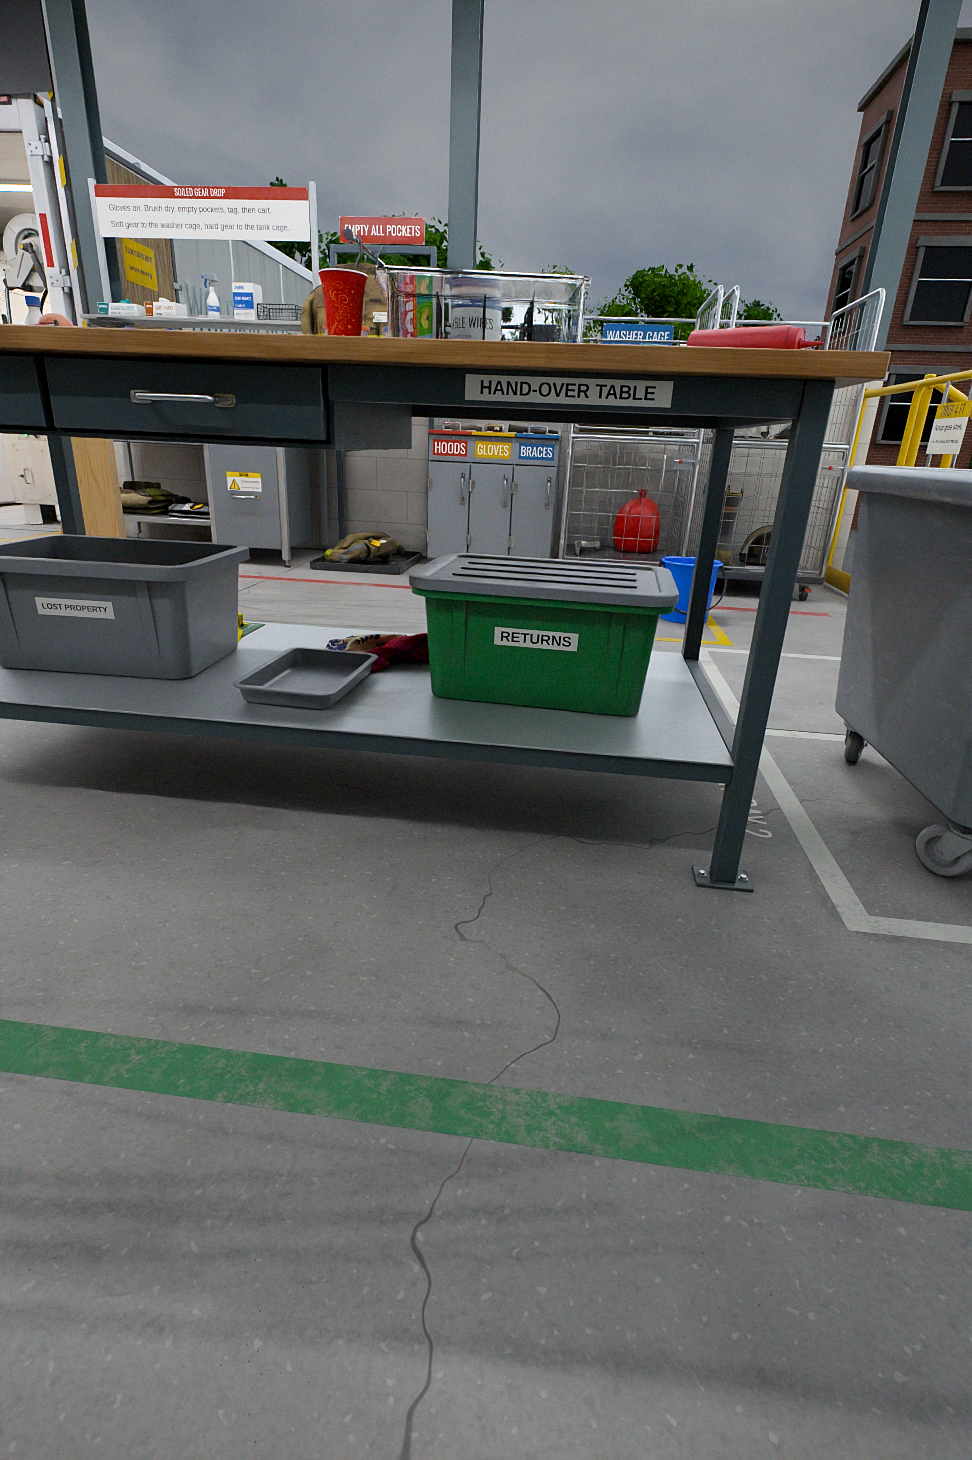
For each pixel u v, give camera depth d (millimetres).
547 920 1197
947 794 1305
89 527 2907
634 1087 892
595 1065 921
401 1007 1001
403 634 1796
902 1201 771
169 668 1499
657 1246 716
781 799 1655
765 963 1120
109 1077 874
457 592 1351
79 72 4181
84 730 1859
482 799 1593
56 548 1720
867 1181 790
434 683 1469
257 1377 605
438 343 1016
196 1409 584
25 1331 629
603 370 1011
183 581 1437
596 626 1353
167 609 1443
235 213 4245
